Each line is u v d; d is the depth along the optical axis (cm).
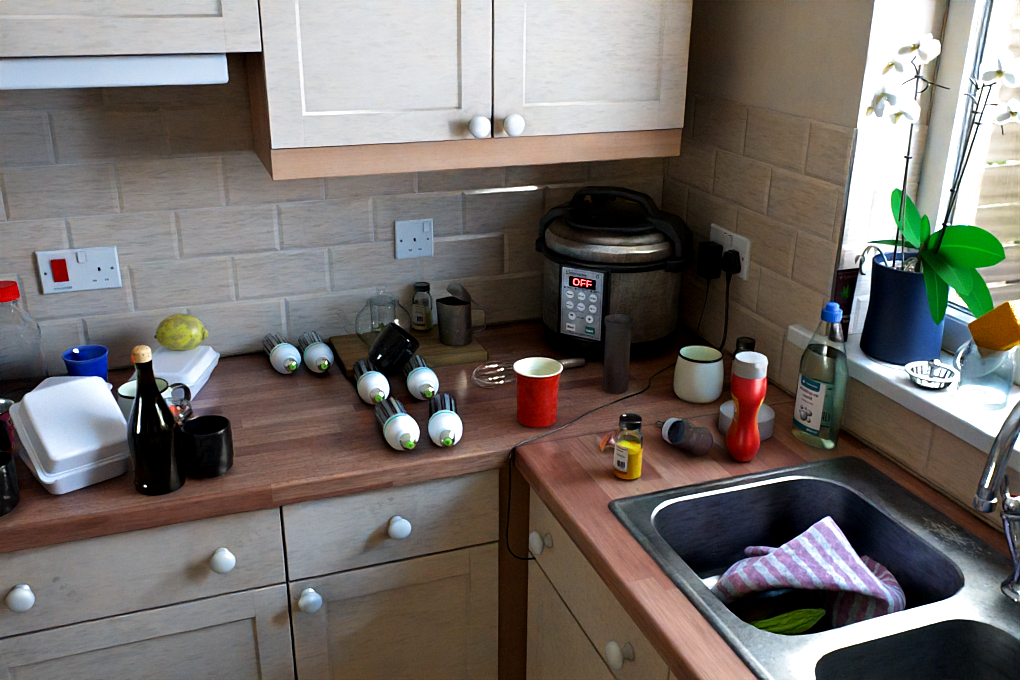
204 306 197.3
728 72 194.5
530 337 214.3
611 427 172.1
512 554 167.8
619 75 178.0
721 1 193.8
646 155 186.1
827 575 133.2
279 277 200.4
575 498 148.7
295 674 170.6
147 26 147.5
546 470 157.0
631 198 197.7
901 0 154.8
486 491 168.5
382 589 168.2
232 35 152.1
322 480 154.3
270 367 197.0
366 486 157.5
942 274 150.4
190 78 155.2
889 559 144.6
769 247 186.9
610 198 207.9
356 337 207.7
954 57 158.1
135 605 152.8
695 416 176.6
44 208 180.2
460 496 167.0
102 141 179.5
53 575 146.3
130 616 153.2
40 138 175.8
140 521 146.0
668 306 199.8
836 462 159.8
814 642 116.6
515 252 217.3
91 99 176.4
